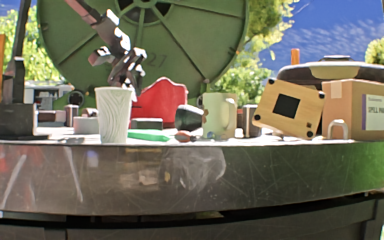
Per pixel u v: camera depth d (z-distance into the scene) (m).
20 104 0.636
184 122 0.984
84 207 0.492
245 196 0.569
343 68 1.080
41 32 2.791
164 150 0.527
